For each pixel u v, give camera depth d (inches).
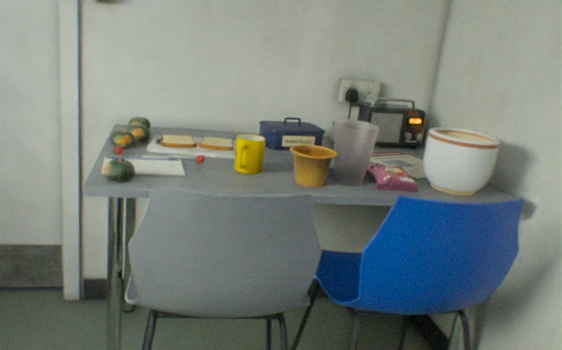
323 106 77.12
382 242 44.63
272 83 74.52
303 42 73.56
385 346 75.18
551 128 55.04
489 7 66.70
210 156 59.65
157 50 69.99
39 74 70.84
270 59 73.39
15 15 68.03
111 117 71.53
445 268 46.40
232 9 70.26
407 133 73.74
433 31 76.88
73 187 72.95
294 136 66.38
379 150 72.88
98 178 47.92
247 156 53.74
